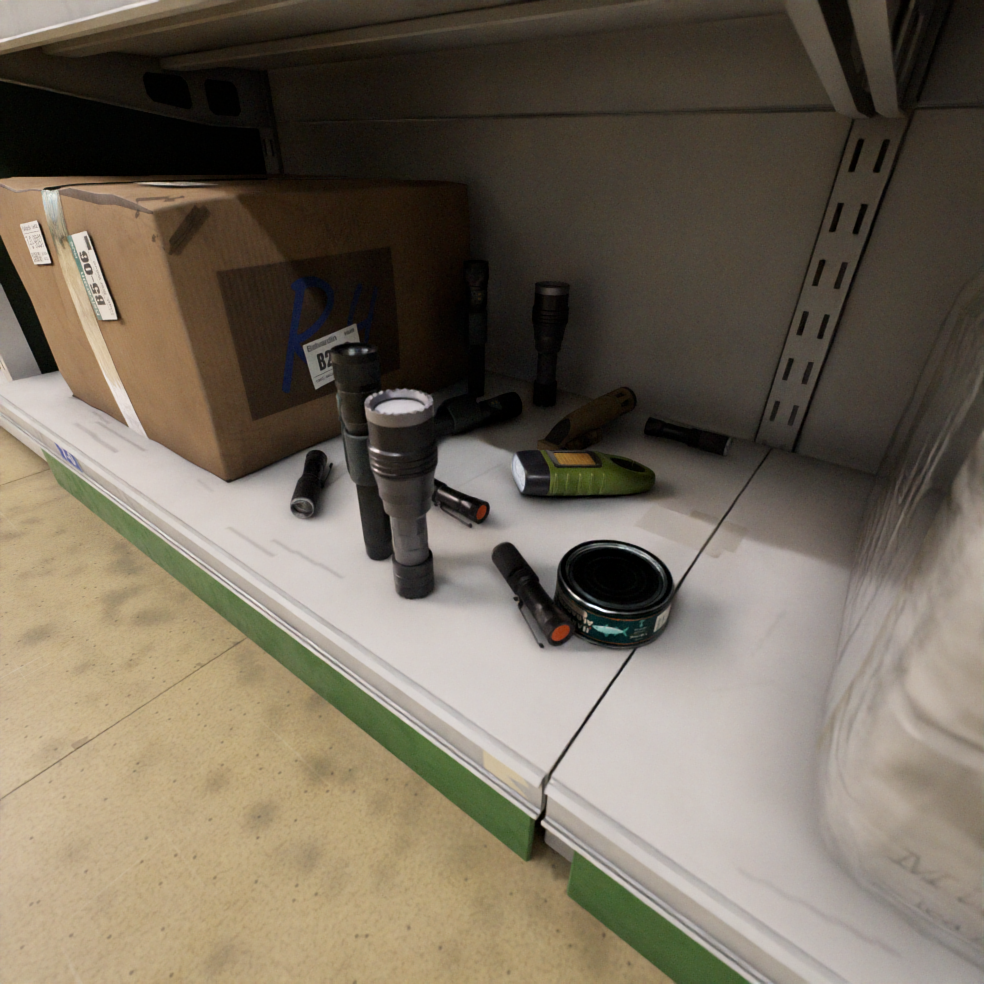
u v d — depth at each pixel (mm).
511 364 829
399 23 525
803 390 594
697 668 358
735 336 619
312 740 493
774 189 539
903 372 539
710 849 264
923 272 499
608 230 654
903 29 355
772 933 237
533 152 669
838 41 304
